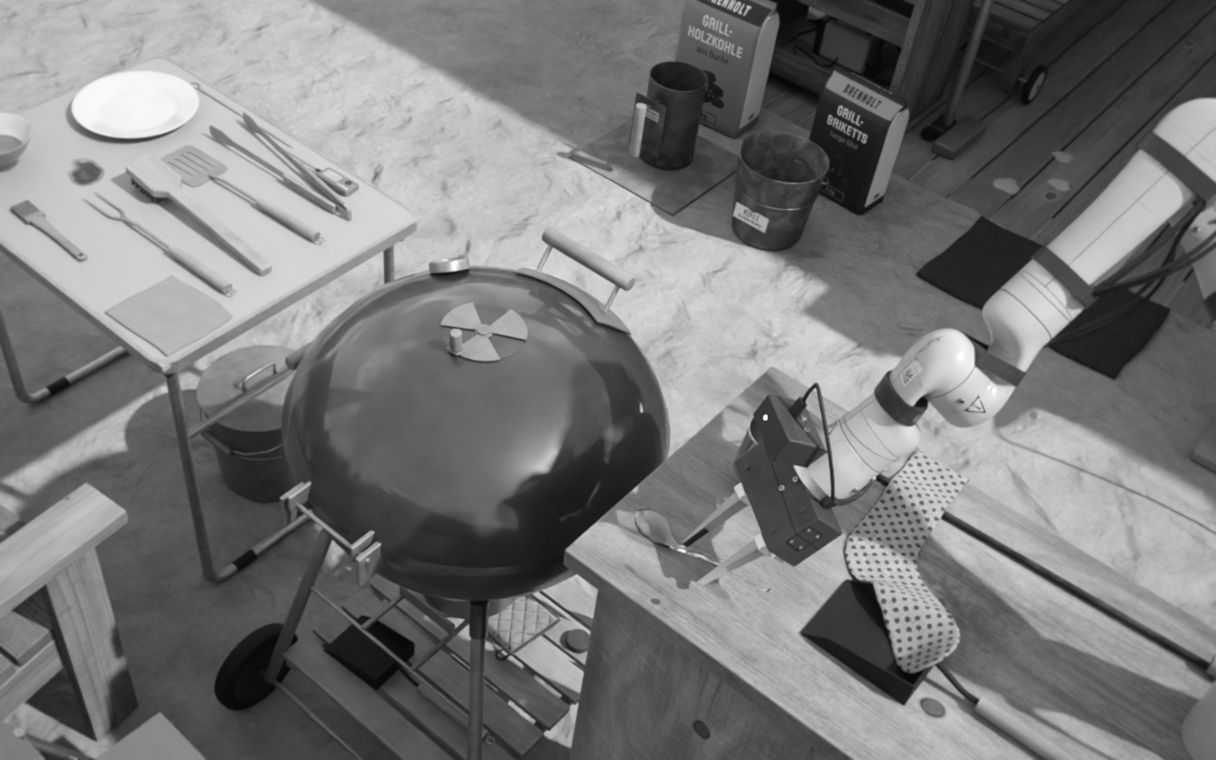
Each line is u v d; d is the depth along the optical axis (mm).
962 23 4060
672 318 3307
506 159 3755
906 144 4048
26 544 1923
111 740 2289
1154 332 3456
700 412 3065
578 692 2244
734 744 1411
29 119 2487
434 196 3591
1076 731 1300
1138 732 1307
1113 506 2975
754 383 1632
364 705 2181
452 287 1850
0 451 2749
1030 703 1319
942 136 4021
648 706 1491
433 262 1891
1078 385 3282
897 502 1497
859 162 3638
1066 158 4073
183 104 2552
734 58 3801
